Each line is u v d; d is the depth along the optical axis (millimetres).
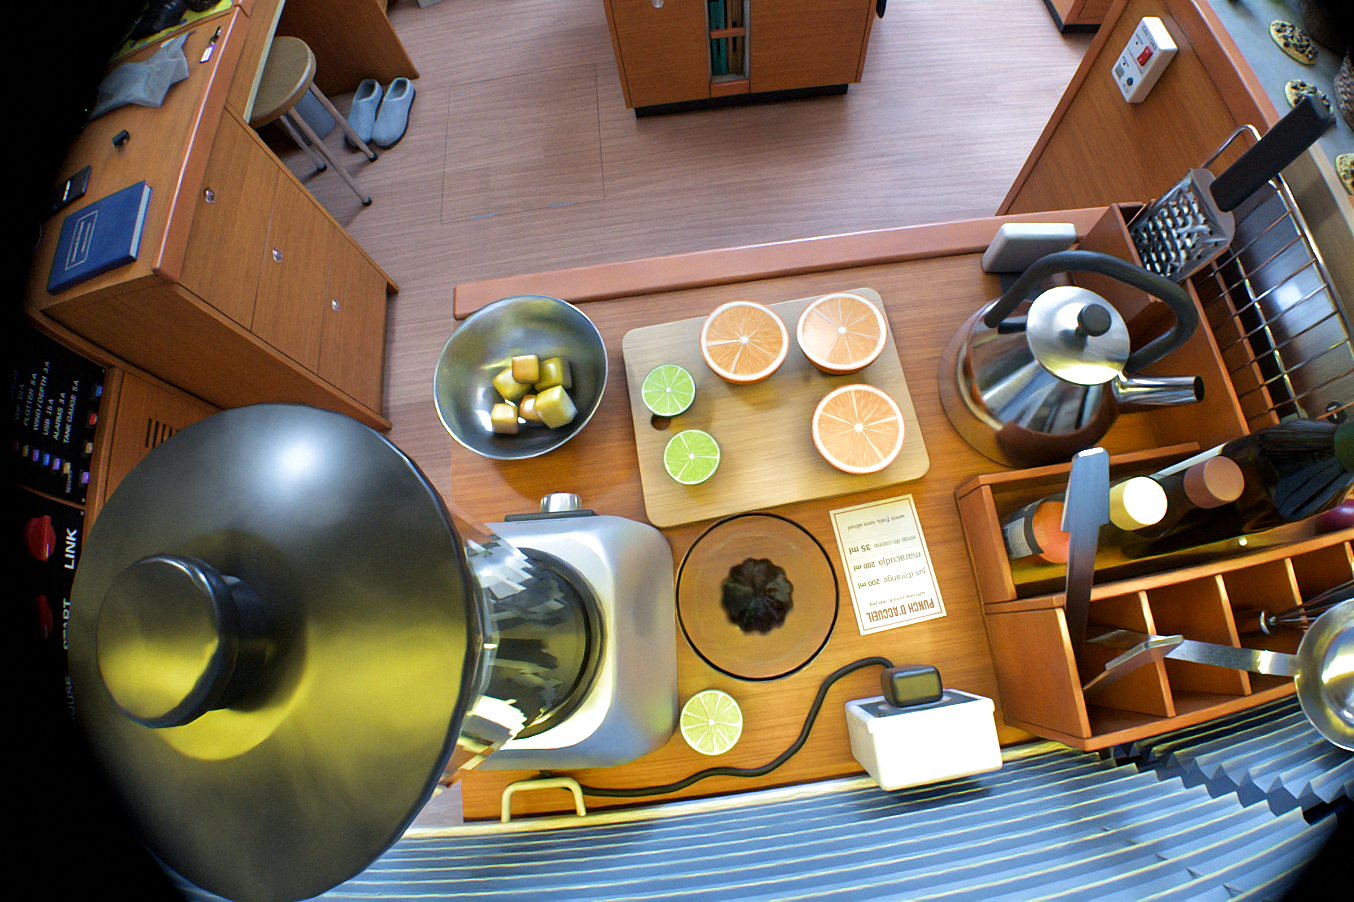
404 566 158
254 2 1109
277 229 1222
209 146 990
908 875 293
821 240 621
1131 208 524
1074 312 470
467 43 2077
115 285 873
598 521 433
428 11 2142
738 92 1840
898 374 566
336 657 148
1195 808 278
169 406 1186
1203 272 503
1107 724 385
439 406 517
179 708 122
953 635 508
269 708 143
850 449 508
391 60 1941
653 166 1882
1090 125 1187
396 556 159
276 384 1291
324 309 1379
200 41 1047
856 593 519
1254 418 452
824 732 487
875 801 413
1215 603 391
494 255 1794
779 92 1921
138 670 124
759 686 499
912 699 410
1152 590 460
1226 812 274
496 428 540
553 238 1808
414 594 156
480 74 2025
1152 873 228
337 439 170
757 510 534
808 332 543
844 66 1793
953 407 549
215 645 127
